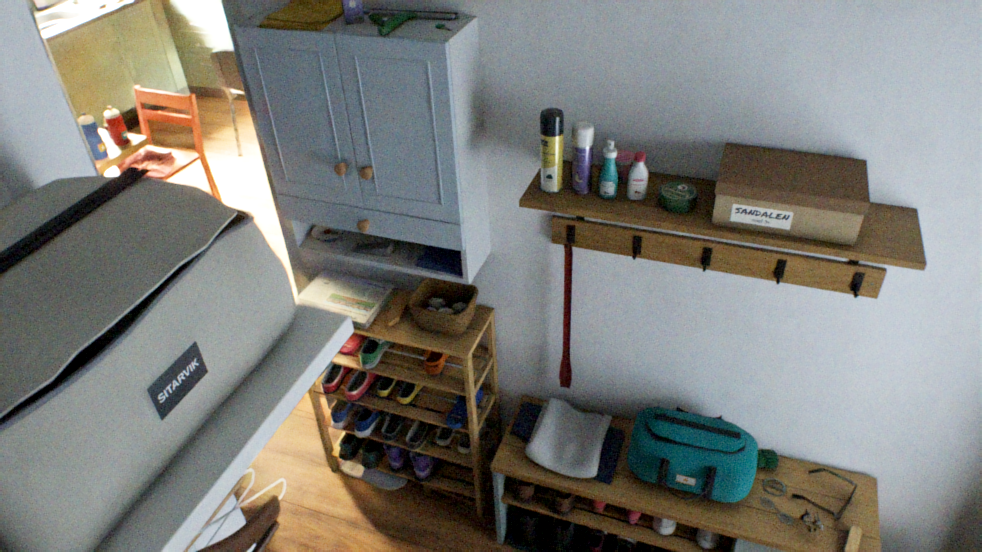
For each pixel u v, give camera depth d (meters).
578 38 1.737
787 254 1.862
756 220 1.621
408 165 1.895
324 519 2.700
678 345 2.185
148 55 5.538
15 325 0.470
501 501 2.437
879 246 1.569
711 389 2.242
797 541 2.037
